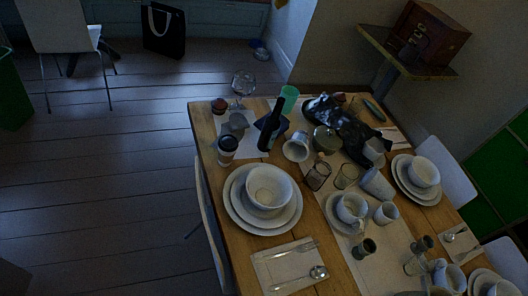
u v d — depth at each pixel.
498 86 1.693
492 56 1.702
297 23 2.270
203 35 2.750
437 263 0.779
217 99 0.990
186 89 2.203
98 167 1.586
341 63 2.564
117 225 1.401
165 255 1.368
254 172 0.801
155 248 1.378
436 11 1.860
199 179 0.760
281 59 2.586
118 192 1.521
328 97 1.060
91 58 2.199
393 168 1.031
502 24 1.604
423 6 1.831
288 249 0.747
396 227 0.882
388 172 1.042
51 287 1.127
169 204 1.554
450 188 1.090
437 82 2.163
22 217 1.283
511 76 1.602
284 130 1.036
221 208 0.789
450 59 1.945
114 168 1.610
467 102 1.930
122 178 1.582
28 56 2.049
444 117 2.141
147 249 1.367
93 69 2.118
